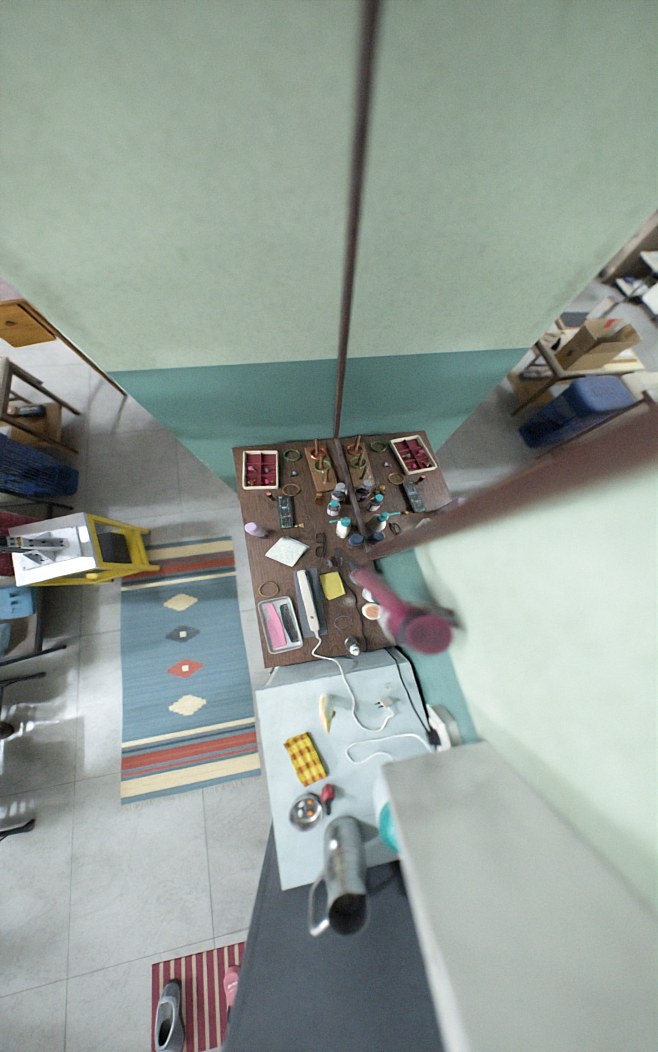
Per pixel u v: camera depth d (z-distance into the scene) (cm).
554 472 15.9
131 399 194.2
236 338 59.7
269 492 92.1
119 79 28.4
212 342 59.9
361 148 31.5
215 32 26.7
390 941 49.7
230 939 113.3
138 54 27.2
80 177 34.4
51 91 28.5
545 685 26.8
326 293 53.0
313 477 101.4
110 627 147.2
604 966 18.3
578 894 22.3
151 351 59.9
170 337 57.3
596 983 17.7
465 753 39.9
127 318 52.2
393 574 75.7
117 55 27.1
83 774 127.0
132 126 31.3
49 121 30.2
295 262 47.0
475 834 28.2
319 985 45.6
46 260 42.0
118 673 140.7
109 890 115.5
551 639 24.7
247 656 147.1
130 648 144.3
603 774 22.5
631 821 21.0
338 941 50.7
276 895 59.6
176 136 32.4
